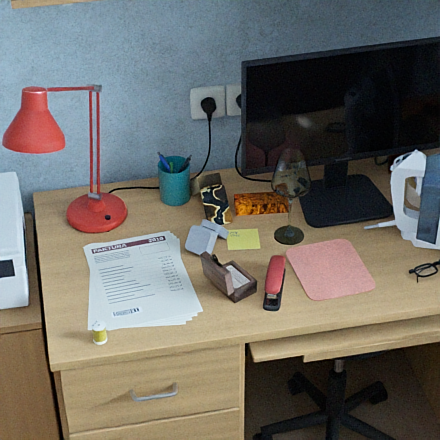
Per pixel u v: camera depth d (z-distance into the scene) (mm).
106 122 2549
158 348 2149
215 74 2527
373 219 2481
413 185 2517
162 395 2210
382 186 2597
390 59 2332
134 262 2365
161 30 2426
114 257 2381
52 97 2476
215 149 2663
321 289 2283
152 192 2588
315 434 2912
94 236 2449
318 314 2224
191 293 2278
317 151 2442
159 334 2180
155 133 2597
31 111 2034
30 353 2360
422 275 2303
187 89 2537
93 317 2222
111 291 2286
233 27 2459
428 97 2422
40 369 2397
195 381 2249
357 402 2882
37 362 2381
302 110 2360
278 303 2241
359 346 2288
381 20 2528
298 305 2247
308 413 2846
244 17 2448
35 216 2515
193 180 2524
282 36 2500
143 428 2308
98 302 2259
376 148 2478
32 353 2361
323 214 2484
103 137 2573
